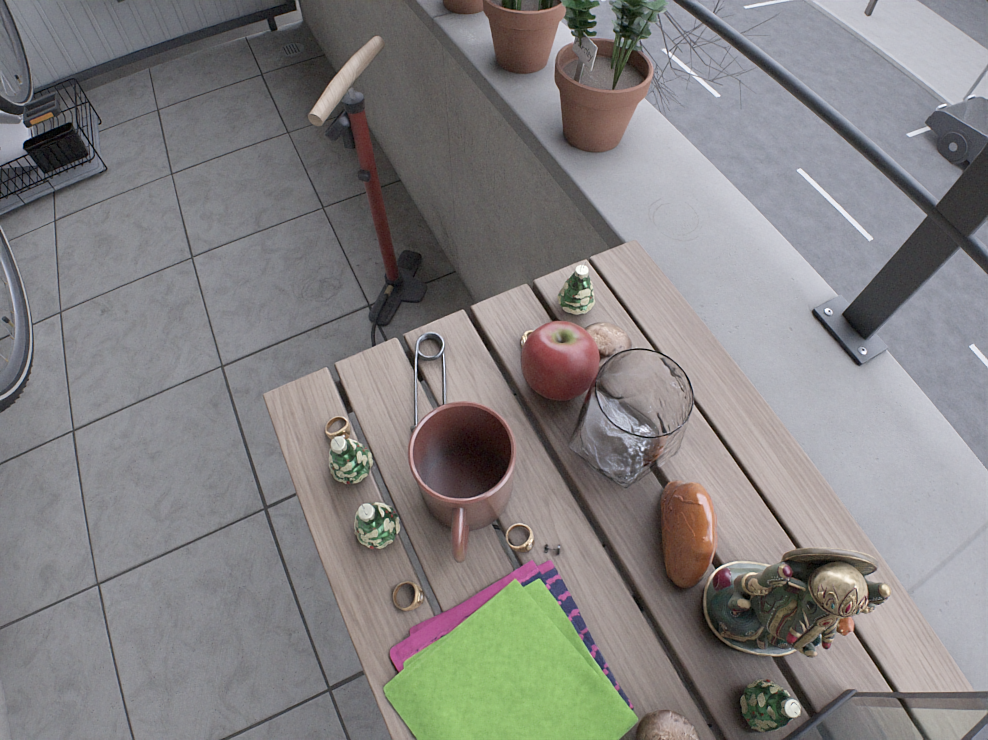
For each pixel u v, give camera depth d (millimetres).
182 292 1486
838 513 472
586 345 477
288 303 1472
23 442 1259
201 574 1133
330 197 1664
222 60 2033
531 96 781
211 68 2007
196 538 1170
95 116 1811
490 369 537
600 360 531
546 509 473
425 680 398
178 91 1937
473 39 854
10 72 1731
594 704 389
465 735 380
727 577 405
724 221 671
